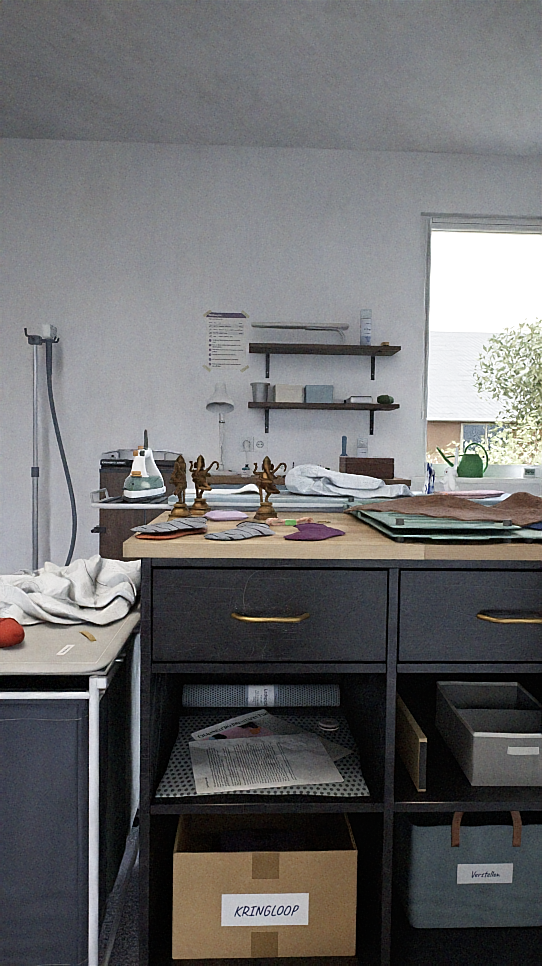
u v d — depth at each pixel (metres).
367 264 3.502
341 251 3.494
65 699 1.128
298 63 2.709
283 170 3.463
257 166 3.456
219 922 1.217
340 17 2.419
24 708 1.124
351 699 1.540
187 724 1.502
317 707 1.618
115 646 1.221
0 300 3.429
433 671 1.174
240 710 1.592
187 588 1.145
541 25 2.447
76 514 3.291
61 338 3.451
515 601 1.171
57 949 1.144
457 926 1.306
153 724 1.193
